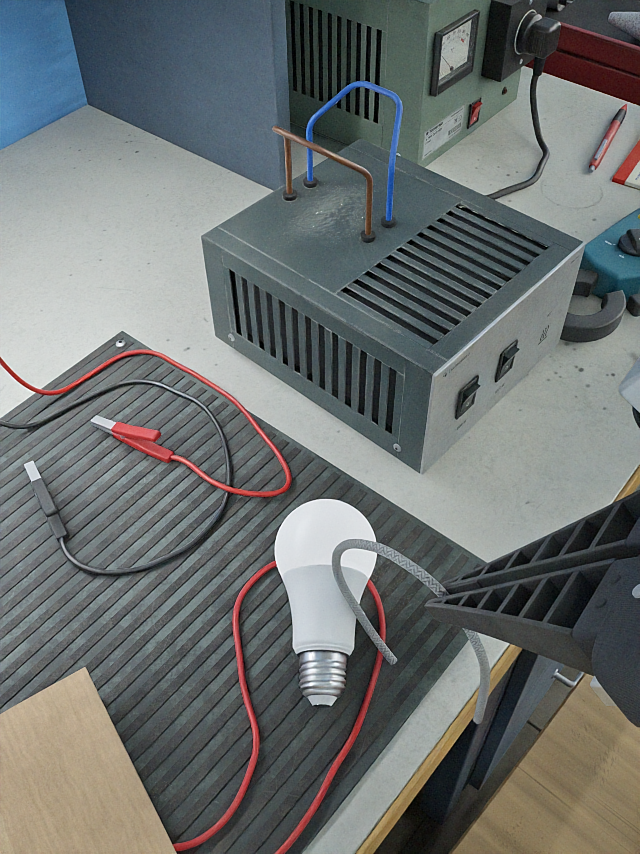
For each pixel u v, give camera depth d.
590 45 0.952
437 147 0.807
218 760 0.443
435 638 0.488
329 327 0.531
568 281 0.577
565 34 0.964
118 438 0.586
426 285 0.537
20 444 0.589
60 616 0.501
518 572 0.341
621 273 0.659
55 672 0.477
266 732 0.453
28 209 0.780
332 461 0.578
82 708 0.443
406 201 0.598
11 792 0.421
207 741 0.450
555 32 0.767
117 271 0.717
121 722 0.458
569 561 0.317
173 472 0.571
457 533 0.538
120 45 0.805
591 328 0.630
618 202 0.773
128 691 0.469
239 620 0.497
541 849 0.458
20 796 0.420
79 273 0.716
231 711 0.461
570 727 0.503
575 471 0.569
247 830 0.420
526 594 0.328
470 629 0.355
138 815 0.415
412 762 0.444
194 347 0.654
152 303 0.689
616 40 0.928
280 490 0.553
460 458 0.578
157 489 0.562
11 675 0.476
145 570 0.520
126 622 0.498
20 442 0.590
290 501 0.553
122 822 0.413
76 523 0.545
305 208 0.594
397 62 0.734
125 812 0.416
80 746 0.432
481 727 0.910
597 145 0.838
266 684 0.471
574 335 0.635
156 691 0.469
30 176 0.816
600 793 0.477
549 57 0.994
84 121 0.883
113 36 0.804
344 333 0.523
